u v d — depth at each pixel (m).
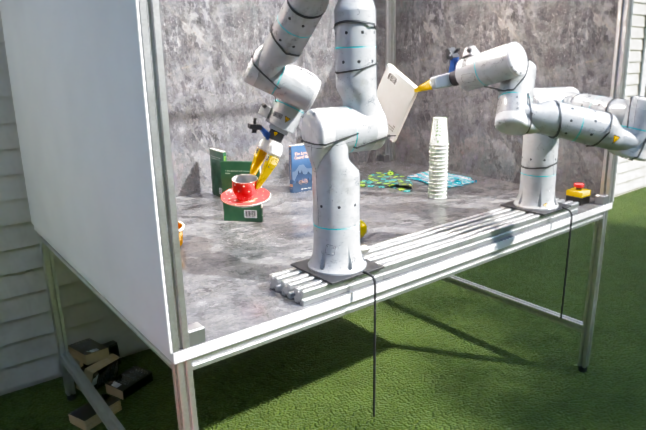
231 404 2.395
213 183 2.597
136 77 1.106
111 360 2.530
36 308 2.477
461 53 2.813
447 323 3.058
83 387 2.126
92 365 2.462
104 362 2.503
